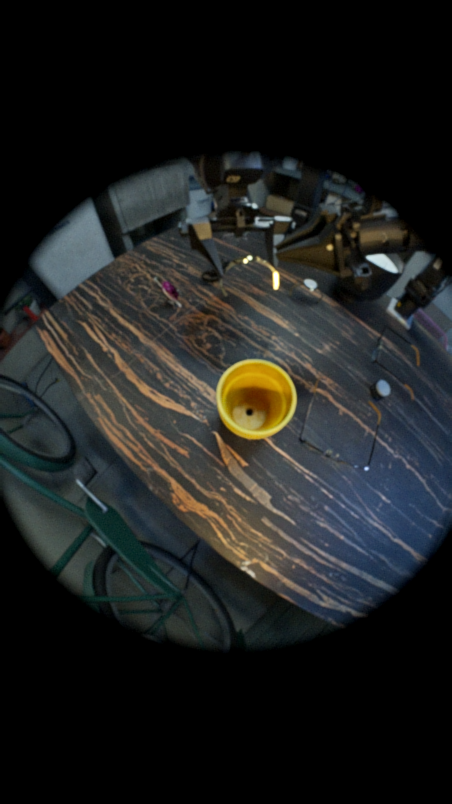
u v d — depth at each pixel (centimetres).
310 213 37.9
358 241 15.3
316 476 30.8
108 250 95.9
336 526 28.0
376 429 34.0
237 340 38.7
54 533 63.9
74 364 35.5
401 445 33.1
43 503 72.3
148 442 31.4
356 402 35.6
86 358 36.0
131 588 72.1
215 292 43.1
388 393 33.7
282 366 37.2
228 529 27.6
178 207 108.1
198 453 31.3
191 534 91.3
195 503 28.7
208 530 27.4
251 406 33.2
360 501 29.5
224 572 85.1
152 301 41.6
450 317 113.1
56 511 76.6
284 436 32.9
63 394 112.1
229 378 26.8
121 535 62.6
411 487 30.3
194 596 79.1
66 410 108.6
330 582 24.6
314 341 39.7
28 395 86.6
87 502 62.6
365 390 36.6
